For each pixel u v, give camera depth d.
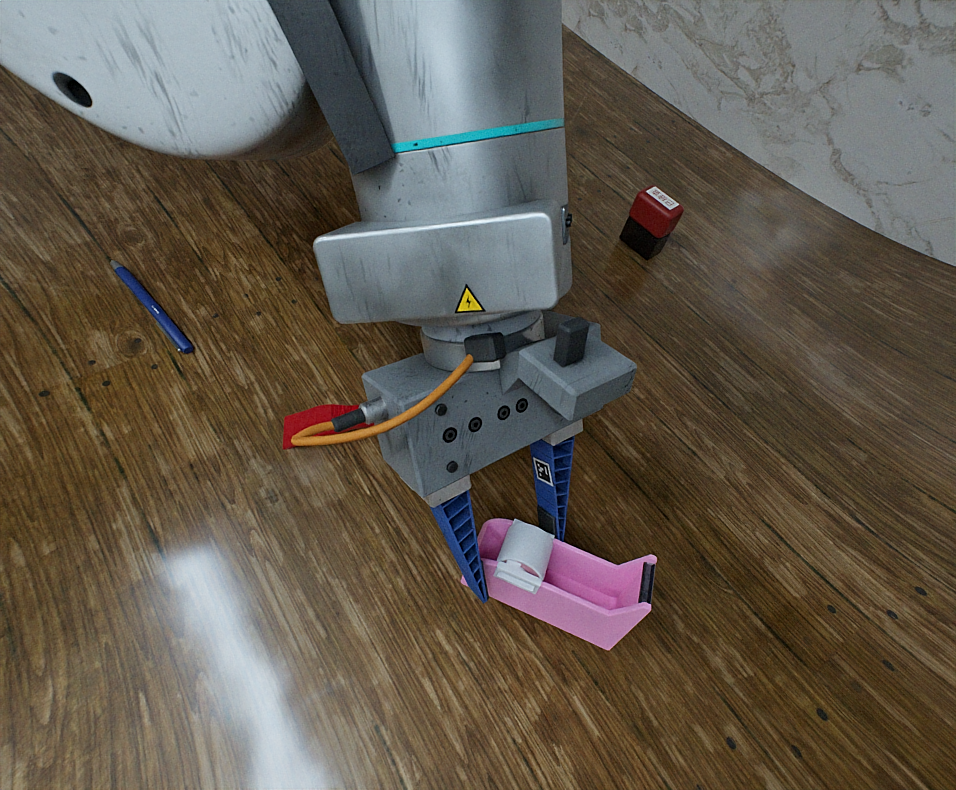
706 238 0.650
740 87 0.719
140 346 0.487
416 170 0.195
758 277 0.622
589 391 0.198
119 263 0.526
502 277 0.191
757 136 0.727
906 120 0.626
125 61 0.170
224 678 0.360
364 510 0.427
